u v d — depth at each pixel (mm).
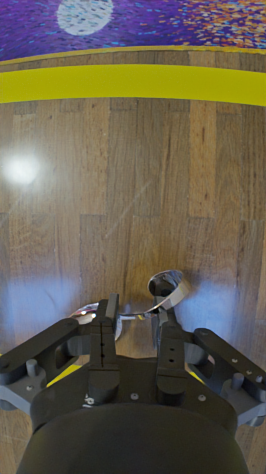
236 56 201
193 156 211
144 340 227
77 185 219
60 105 214
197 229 216
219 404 101
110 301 186
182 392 98
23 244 227
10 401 108
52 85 213
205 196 213
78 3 204
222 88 204
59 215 222
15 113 217
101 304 189
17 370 111
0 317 235
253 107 204
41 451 61
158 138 212
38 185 221
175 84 207
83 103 213
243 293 218
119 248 222
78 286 227
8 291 232
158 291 220
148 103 210
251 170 209
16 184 223
